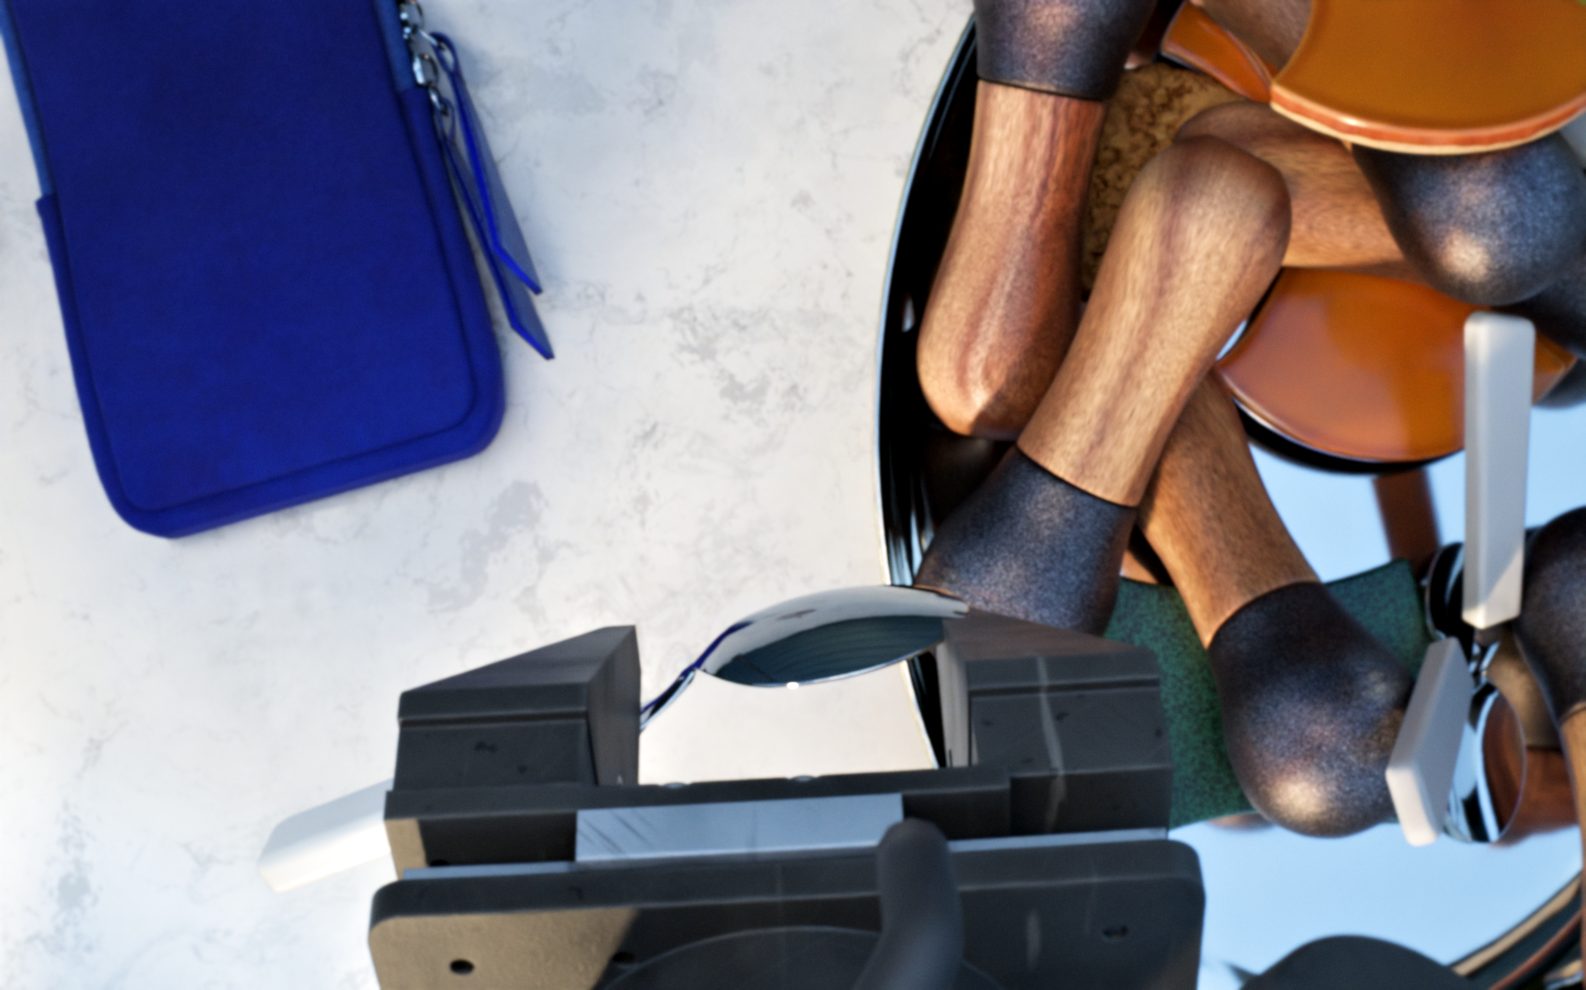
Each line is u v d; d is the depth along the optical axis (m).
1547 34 0.620
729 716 0.707
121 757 0.707
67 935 0.702
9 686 0.710
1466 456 0.654
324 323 0.689
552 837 0.329
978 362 0.666
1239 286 0.630
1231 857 0.698
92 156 0.695
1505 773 0.696
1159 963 0.324
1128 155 0.706
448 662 0.709
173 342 0.689
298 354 0.689
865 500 0.713
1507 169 0.611
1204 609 0.651
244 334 0.689
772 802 0.325
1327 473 0.710
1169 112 0.704
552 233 0.723
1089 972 0.324
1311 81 0.612
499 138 0.726
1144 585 0.679
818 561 0.711
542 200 0.724
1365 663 0.623
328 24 0.697
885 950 0.199
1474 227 0.614
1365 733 0.614
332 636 0.711
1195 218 0.624
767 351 0.718
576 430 0.716
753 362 0.718
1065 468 0.641
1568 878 0.691
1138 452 0.643
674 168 0.724
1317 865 0.698
